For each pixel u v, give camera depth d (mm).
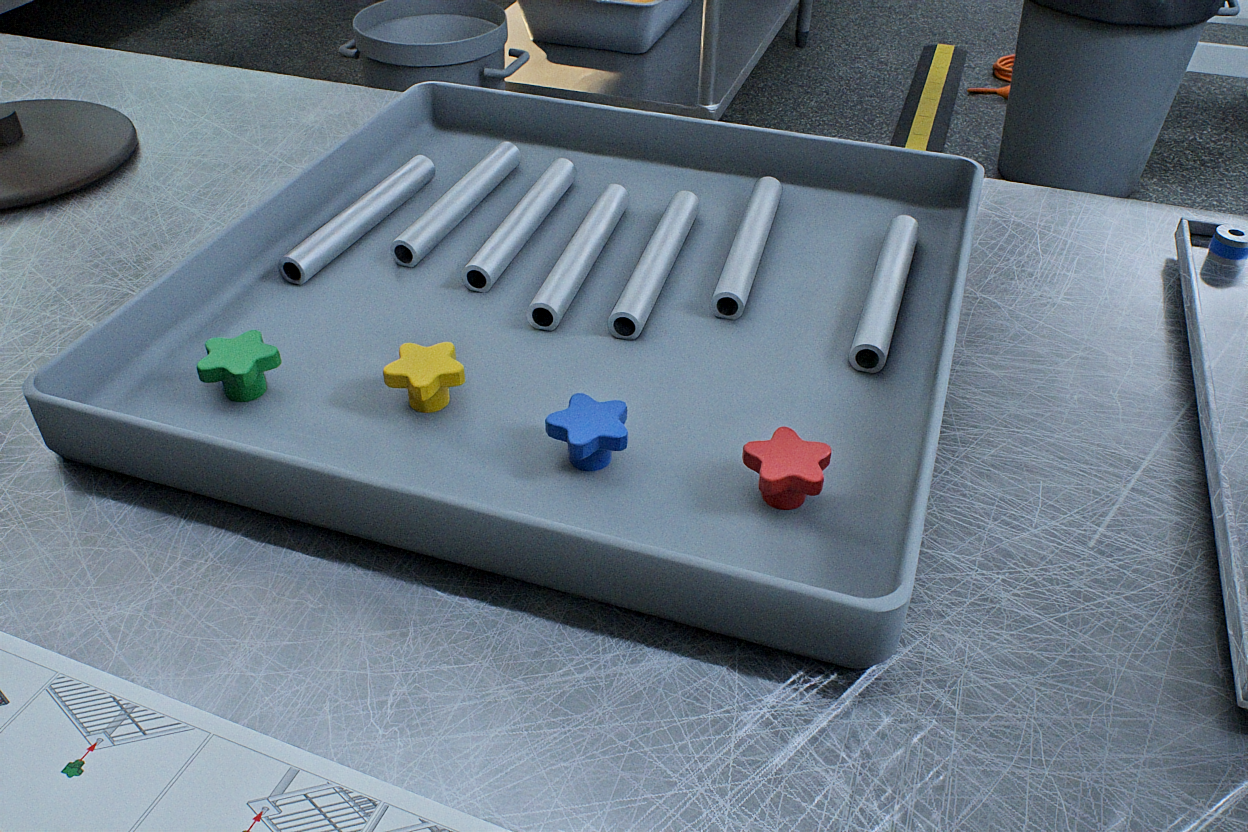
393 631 315
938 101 2887
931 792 275
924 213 516
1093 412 400
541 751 284
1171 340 439
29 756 280
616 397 399
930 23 3440
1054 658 309
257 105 624
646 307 431
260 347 392
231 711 293
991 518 355
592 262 465
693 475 365
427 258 479
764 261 479
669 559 299
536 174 546
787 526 346
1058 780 278
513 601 325
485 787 275
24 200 518
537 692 298
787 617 297
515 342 427
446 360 386
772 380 408
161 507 356
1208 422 374
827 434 383
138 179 547
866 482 363
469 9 2201
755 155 538
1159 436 390
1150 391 411
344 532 344
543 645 312
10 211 519
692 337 431
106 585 329
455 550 328
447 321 439
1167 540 347
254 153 573
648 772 279
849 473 366
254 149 577
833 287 462
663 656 309
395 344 425
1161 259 491
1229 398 393
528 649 310
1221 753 285
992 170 2592
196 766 278
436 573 334
